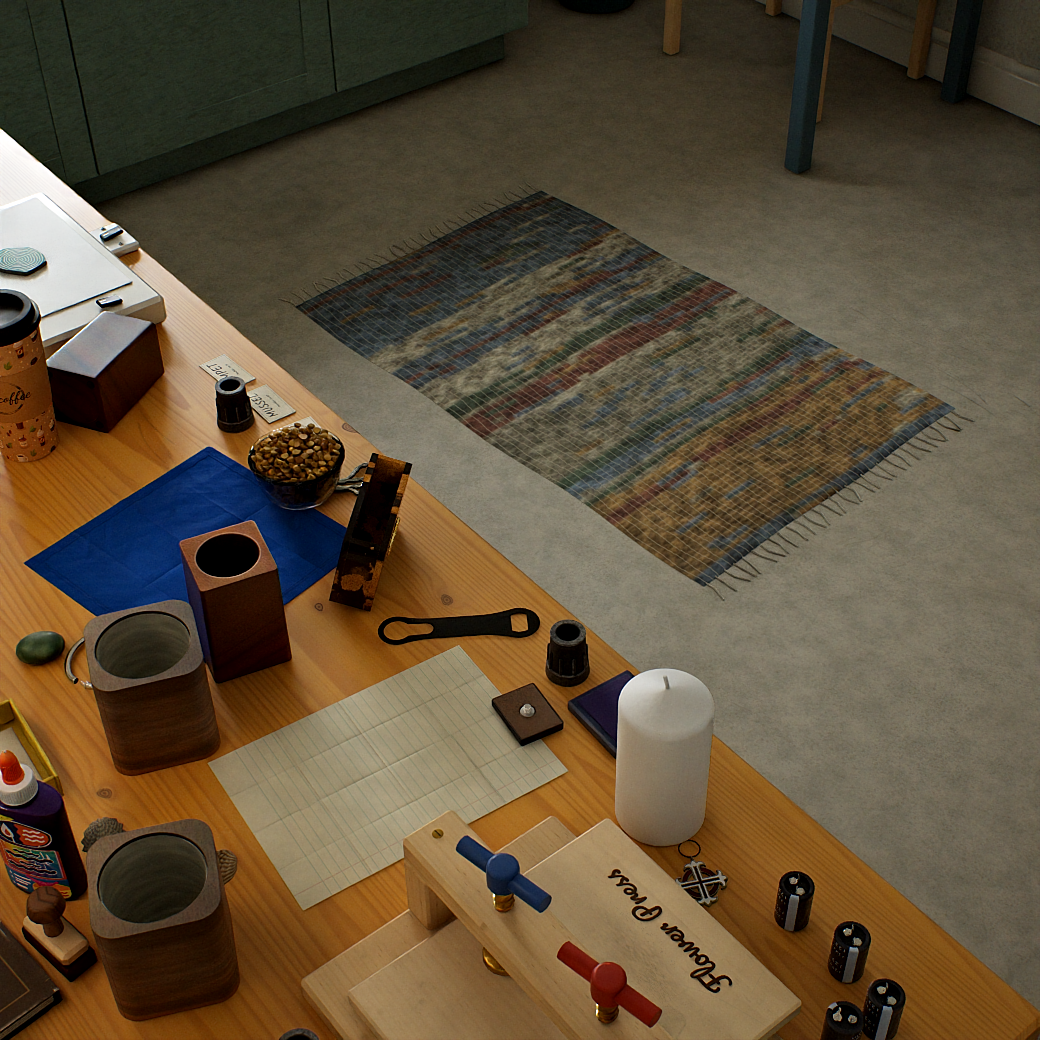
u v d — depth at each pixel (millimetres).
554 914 1103
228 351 1694
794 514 2629
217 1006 1095
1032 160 3541
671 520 2619
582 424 2819
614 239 3296
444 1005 1050
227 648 1303
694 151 3590
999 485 2685
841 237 3300
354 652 1352
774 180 3485
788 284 3166
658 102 3776
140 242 3315
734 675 2358
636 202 3419
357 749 1269
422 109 3762
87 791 1240
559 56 3973
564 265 3221
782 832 1203
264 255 3271
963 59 3681
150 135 3351
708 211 3387
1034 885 2068
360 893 1165
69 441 1578
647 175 3508
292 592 1408
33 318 1472
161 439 1579
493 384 2913
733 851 1190
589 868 1132
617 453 2754
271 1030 1081
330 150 3612
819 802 2176
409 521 1480
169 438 1580
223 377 1655
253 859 1189
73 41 3129
